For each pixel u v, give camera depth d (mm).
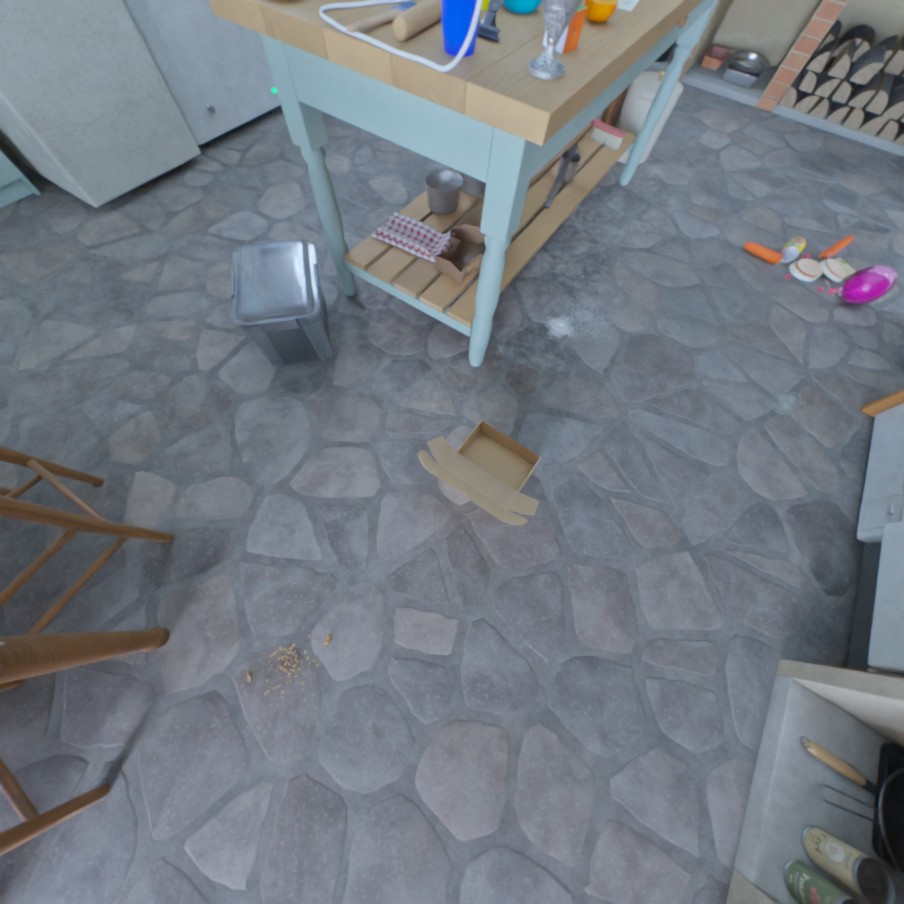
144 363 1269
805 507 1167
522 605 996
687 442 1249
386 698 888
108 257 1481
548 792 828
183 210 1632
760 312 1546
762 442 1265
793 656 979
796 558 1095
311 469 1133
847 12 2589
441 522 1083
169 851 756
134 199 1645
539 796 824
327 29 652
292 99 874
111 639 752
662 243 1715
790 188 1981
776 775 823
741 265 1674
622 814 820
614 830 806
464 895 750
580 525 1102
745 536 1115
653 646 969
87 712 846
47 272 1426
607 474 1180
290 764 826
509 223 809
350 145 1927
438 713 881
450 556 1042
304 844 770
